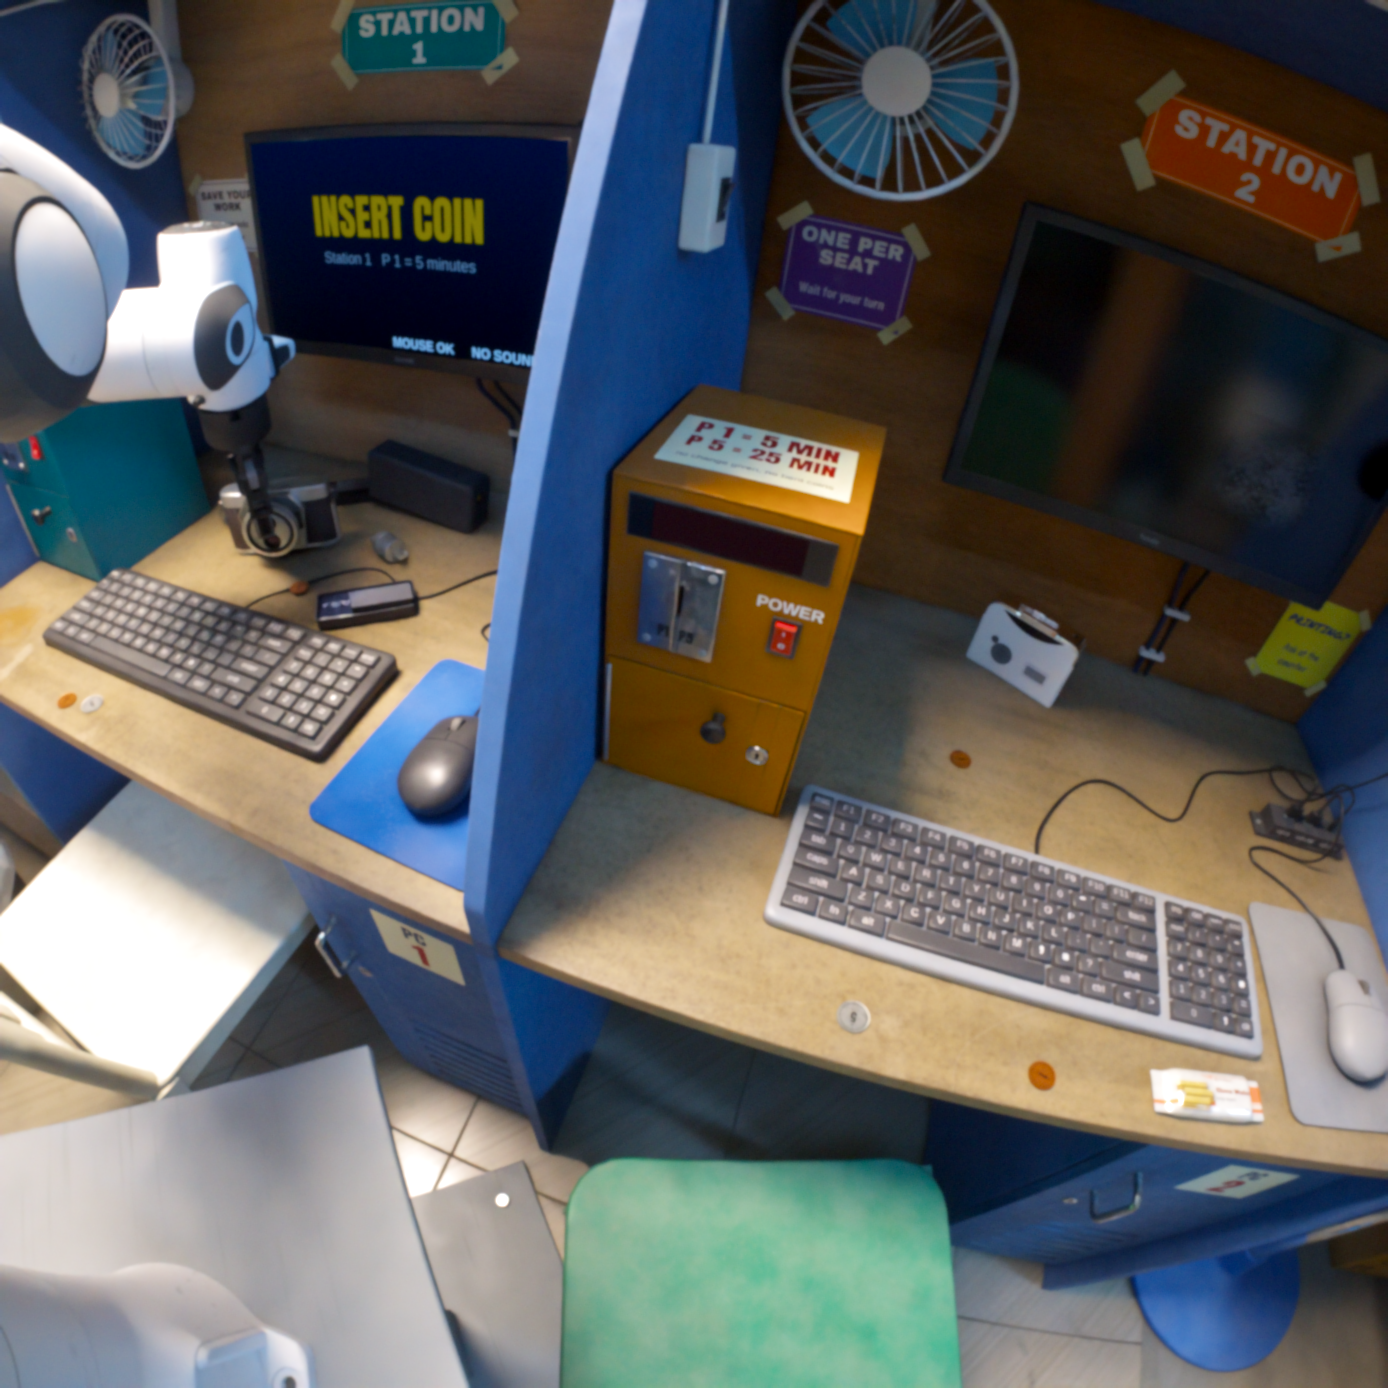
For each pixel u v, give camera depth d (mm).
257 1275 292
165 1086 620
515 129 567
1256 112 432
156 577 754
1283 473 546
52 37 499
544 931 507
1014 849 580
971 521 783
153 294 470
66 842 893
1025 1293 866
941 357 679
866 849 566
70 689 608
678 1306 545
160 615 672
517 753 440
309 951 1177
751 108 485
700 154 391
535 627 412
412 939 630
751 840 588
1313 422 509
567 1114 1042
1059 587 796
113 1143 322
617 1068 1109
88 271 202
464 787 559
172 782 551
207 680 617
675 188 399
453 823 561
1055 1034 477
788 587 458
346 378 905
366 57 612
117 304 333
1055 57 467
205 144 716
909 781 653
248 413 642
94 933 715
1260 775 709
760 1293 559
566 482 392
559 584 429
